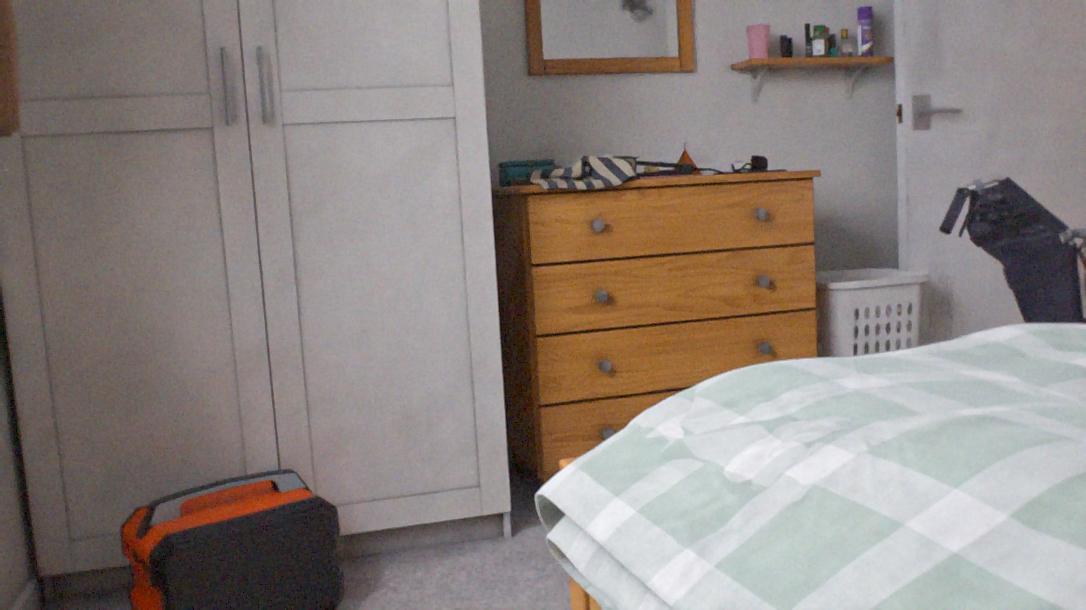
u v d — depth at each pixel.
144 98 1.924
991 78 2.931
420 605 1.911
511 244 2.482
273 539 1.784
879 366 0.932
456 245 2.134
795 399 0.840
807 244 2.556
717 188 2.445
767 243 2.500
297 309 2.049
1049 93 2.997
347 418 2.107
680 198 2.421
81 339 1.942
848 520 0.604
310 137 2.025
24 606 1.862
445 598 1.938
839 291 2.650
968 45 2.897
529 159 2.766
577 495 0.866
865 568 0.551
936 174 2.911
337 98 2.027
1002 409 0.715
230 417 2.039
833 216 3.054
